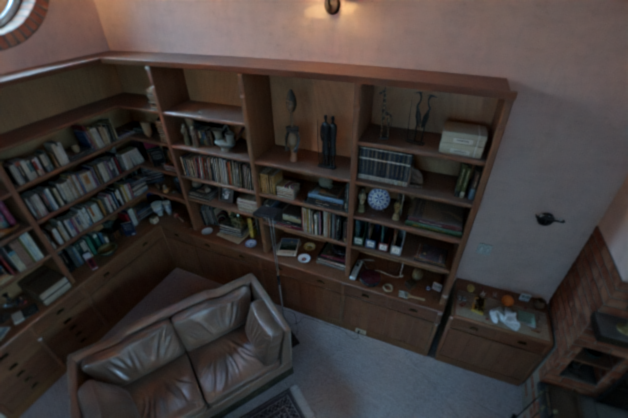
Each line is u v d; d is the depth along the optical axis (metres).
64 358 2.975
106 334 3.379
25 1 2.525
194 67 2.420
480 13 1.872
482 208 2.552
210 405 2.507
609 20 1.643
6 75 2.353
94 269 3.145
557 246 2.467
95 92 3.158
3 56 2.396
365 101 2.223
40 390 2.796
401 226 2.499
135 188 3.471
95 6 2.960
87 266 3.179
